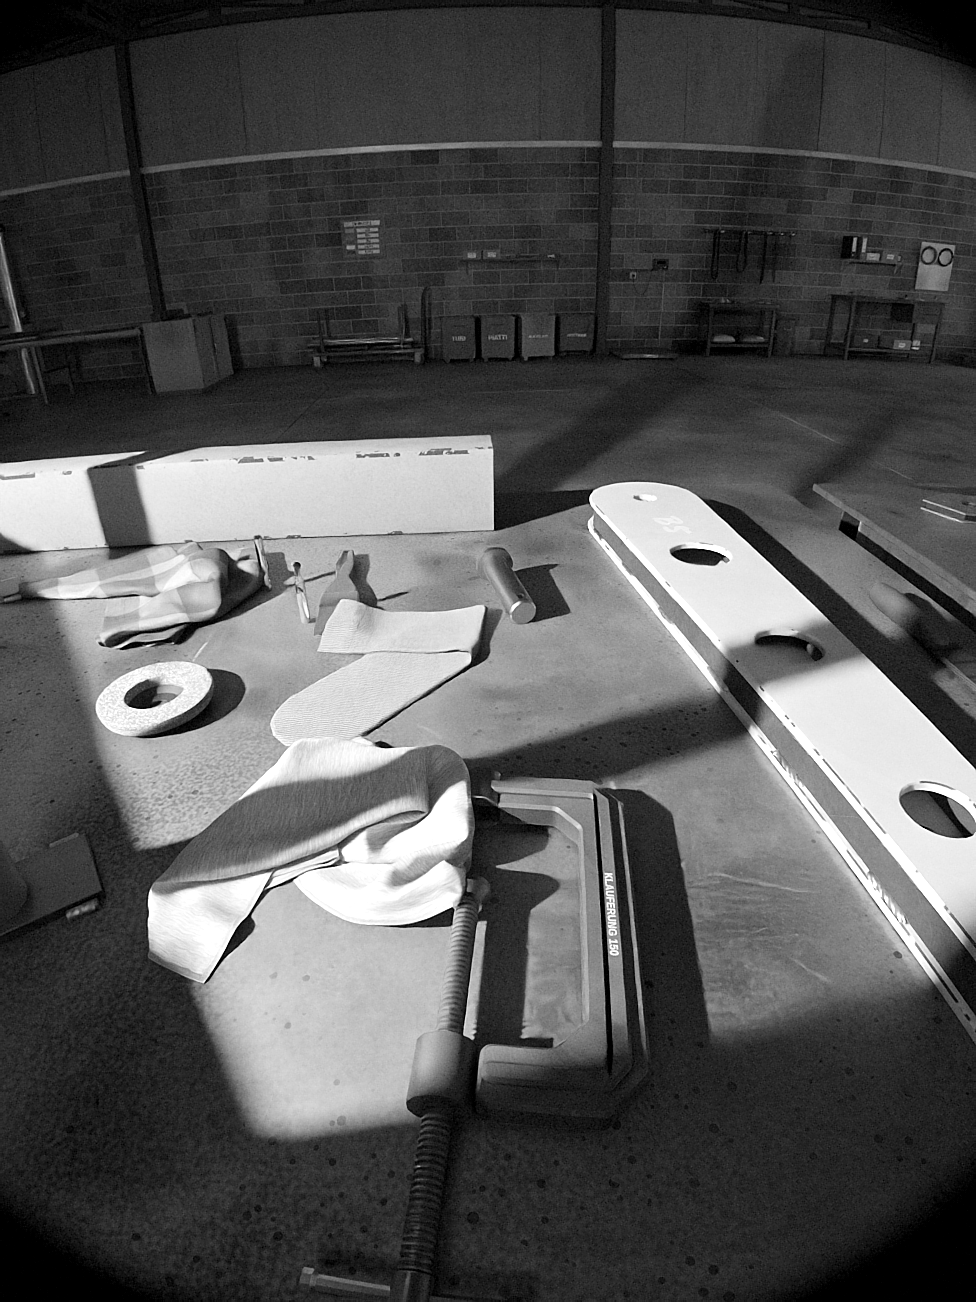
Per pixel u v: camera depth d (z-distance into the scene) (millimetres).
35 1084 289
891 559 950
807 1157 257
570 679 598
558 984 342
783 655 607
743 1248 226
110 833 444
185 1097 290
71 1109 280
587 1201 250
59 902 381
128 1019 324
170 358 7526
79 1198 243
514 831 440
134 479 877
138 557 877
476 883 373
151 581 768
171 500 894
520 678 601
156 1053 309
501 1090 274
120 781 491
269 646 666
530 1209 248
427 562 843
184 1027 322
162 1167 260
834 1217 231
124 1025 321
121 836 441
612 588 760
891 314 9361
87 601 773
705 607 615
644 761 497
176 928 367
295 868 410
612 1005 304
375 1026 324
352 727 540
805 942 355
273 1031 321
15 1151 257
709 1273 219
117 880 407
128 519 904
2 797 474
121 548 922
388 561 849
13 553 926
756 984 335
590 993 314
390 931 375
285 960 358
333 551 884
